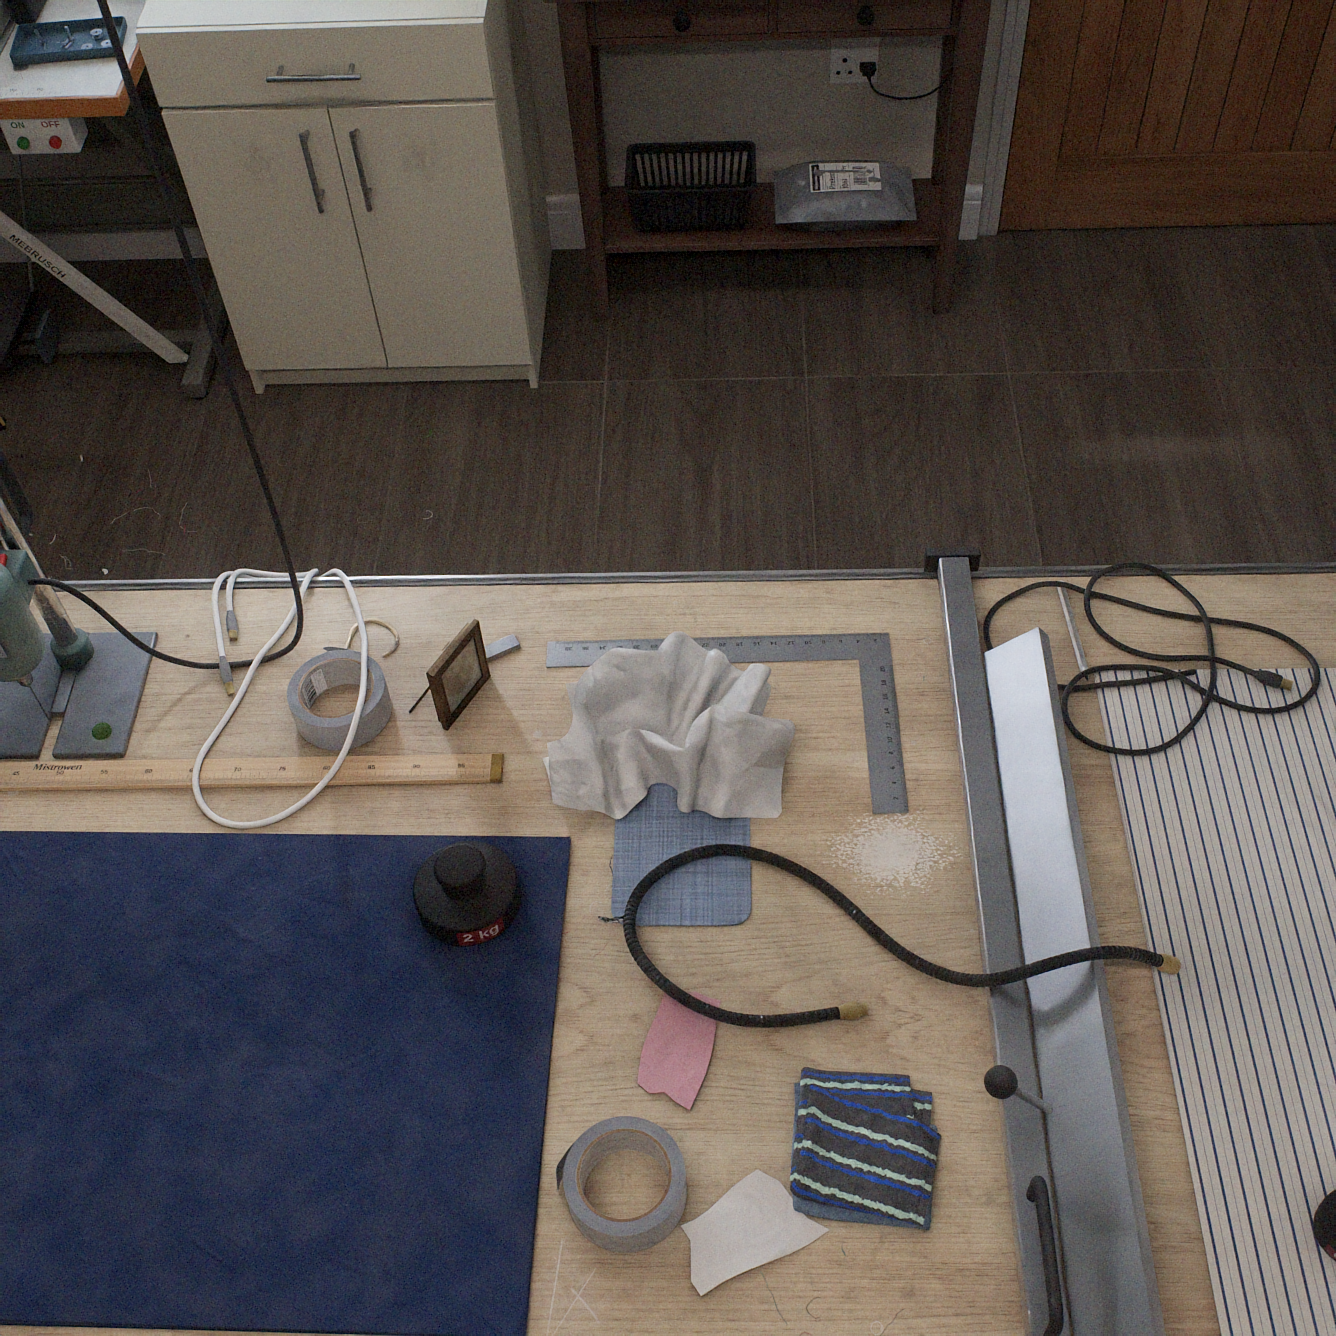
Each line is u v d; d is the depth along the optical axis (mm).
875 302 3593
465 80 2864
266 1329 1395
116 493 3313
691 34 3044
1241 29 3327
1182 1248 1412
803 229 3432
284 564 3169
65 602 1944
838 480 3250
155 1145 1502
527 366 3413
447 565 3149
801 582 1915
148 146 1344
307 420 3428
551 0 2955
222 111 2922
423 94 2887
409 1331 1388
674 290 3648
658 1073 1532
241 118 2932
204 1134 1507
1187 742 1740
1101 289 3588
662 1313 1395
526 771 1760
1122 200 3651
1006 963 1549
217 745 1800
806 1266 1415
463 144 2967
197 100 2905
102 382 3532
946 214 3345
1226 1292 1381
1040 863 1598
